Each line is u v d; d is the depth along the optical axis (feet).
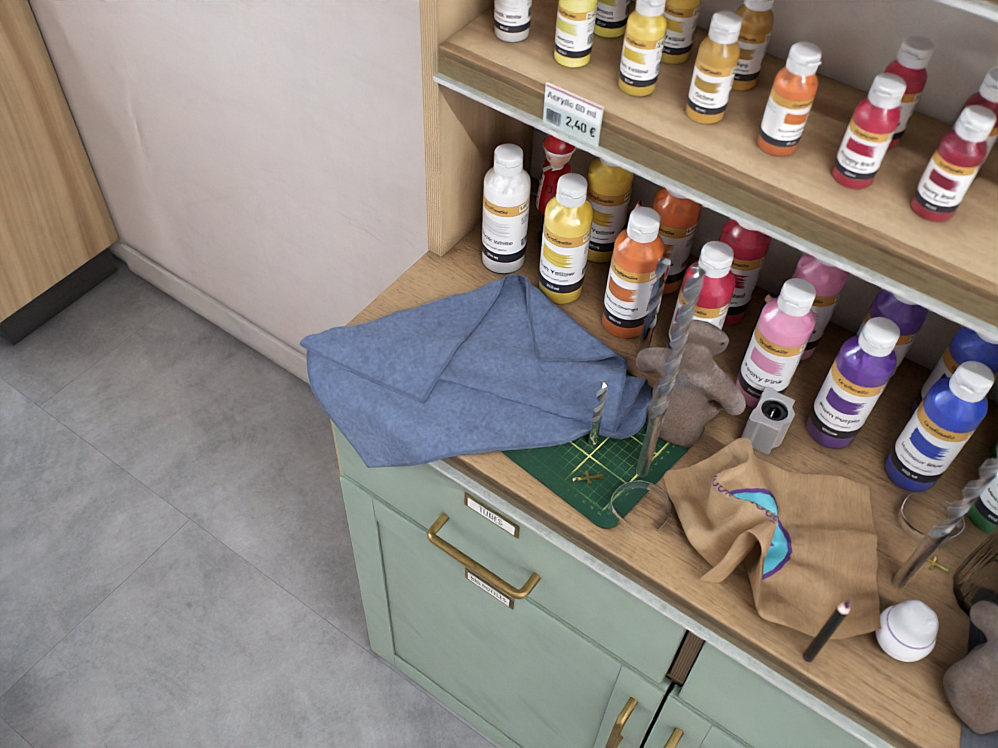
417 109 4.332
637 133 2.805
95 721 5.392
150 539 6.115
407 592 4.443
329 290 5.920
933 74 2.813
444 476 3.395
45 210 6.682
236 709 5.458
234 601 5.868
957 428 2.886
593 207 3.602
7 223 6.473
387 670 5.627
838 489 3.137
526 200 3.504
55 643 5.668
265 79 4.887
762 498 3.014
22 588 5.880
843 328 3.629
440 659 4.800
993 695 2.556
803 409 3.382
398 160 4.658
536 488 3.144
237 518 6.229
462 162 3.568
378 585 4.590
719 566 2.828
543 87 2.933
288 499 6.330
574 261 3.484
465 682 4.798
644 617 3.171
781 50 3.053
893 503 3.150
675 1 2.867
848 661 2.806
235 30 4.771
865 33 2.855
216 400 6.819
